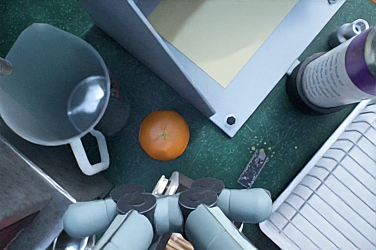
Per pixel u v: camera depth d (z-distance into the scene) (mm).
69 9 365
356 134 356
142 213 105
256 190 118
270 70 357
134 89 359
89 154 352
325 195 350
